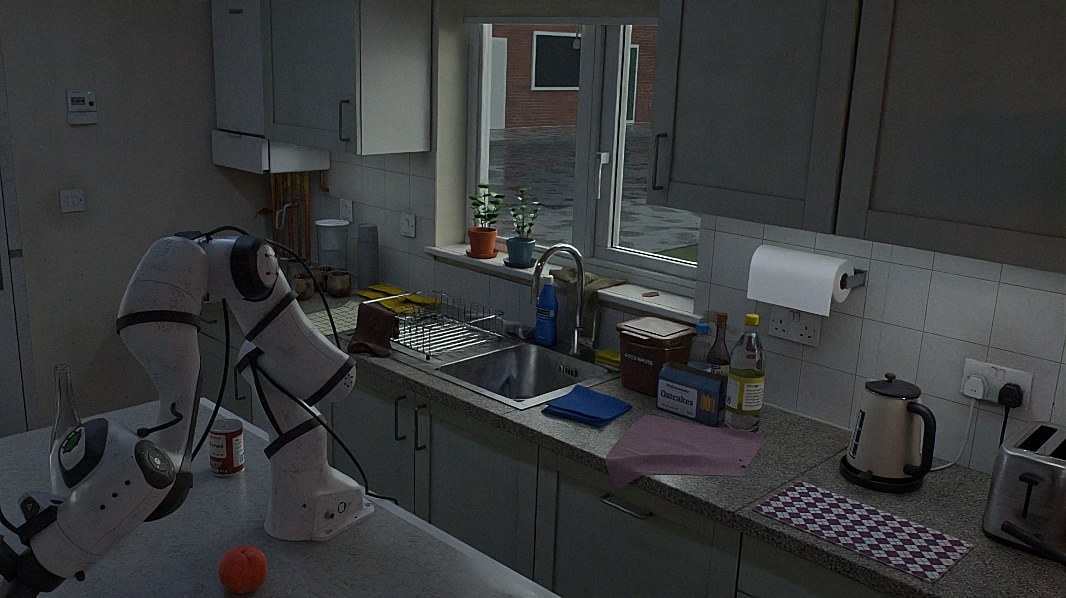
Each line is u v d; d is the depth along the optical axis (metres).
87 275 3.679
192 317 1.398
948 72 1.814
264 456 2.209
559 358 2.940
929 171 1.869
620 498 2.238
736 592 2.041
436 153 3.390
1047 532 1.797
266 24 3.451
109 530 1.179
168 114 3.780
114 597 1.632
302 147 3.745
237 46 3.676
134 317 1.354
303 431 1.808
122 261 3.767
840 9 1.929
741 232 2.545
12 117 3.377
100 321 3.752
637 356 2.597
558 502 2.391
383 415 2.879
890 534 1.879
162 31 3.697
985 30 1.756
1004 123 1.758
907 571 1.744
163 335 1.362
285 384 1.771
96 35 3.525
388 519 1.937
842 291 2.282
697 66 2.198
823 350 2.428
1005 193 1.776
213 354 3.607
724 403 2.402
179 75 3.780
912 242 1.907
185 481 1.319
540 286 3.128
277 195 4.123
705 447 2.271
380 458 2.927
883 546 1.831
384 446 2.901
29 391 3.610
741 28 2.102
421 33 3.272
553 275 3.036
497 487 2.551
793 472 2.154
